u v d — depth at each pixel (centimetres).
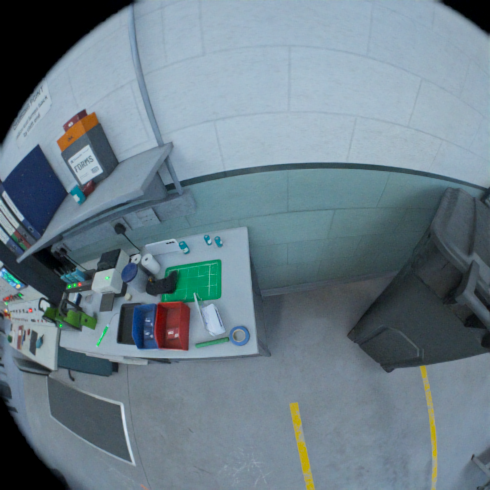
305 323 149.3
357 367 131.0
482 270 37.0
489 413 84.6
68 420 65.5
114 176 36.6
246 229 85.7
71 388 90.9
